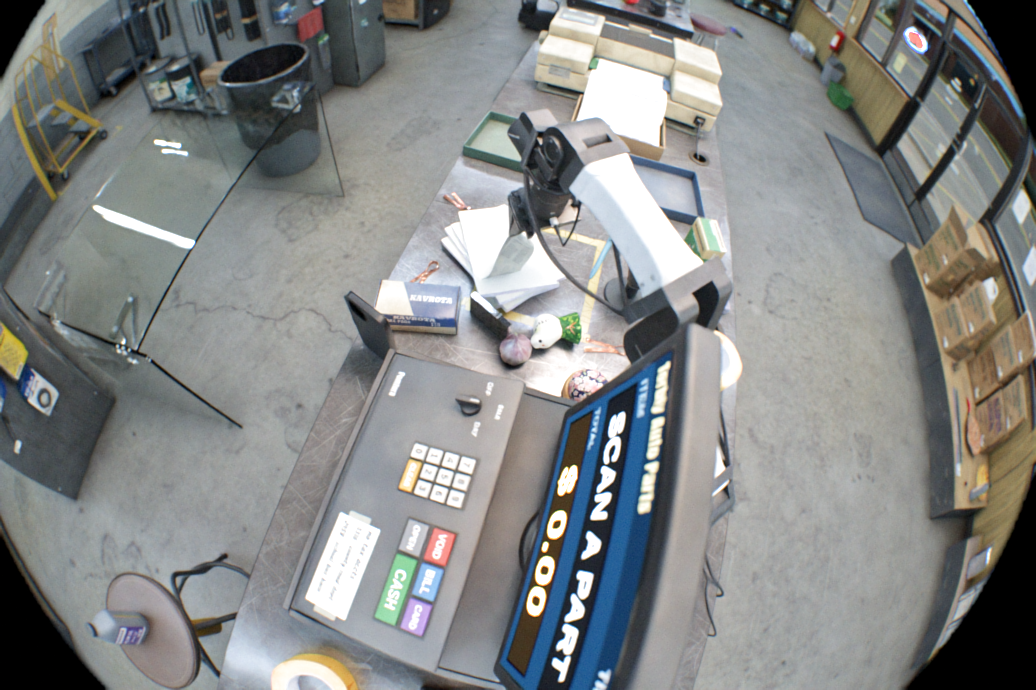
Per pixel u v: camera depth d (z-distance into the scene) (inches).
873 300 90.73
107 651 28.80
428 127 106.34
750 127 129.13
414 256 33.09
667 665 7.17
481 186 38.19
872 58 142.12
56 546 37.27
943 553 50.30
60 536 39.19
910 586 47.84
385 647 13.94
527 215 24.15
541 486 20.46
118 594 22.40
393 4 136.38
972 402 63.94
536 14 147.33
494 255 31.21
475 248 31.40
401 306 28.04
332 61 109.27
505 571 18.00
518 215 24.34
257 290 74.65
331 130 103.25
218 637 41.01
